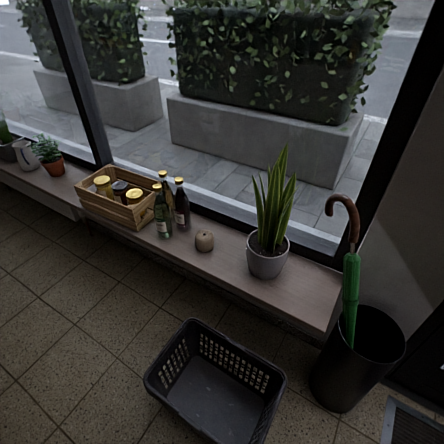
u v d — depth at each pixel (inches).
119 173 56.45
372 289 37.12
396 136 27.85
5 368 49.96
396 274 33.88
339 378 37.31
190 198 52.11
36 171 65.41
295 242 43.12
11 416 44.52
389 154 29.10
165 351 41.29
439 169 25.39
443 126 23.50
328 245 42.45
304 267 42.45
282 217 35.24
